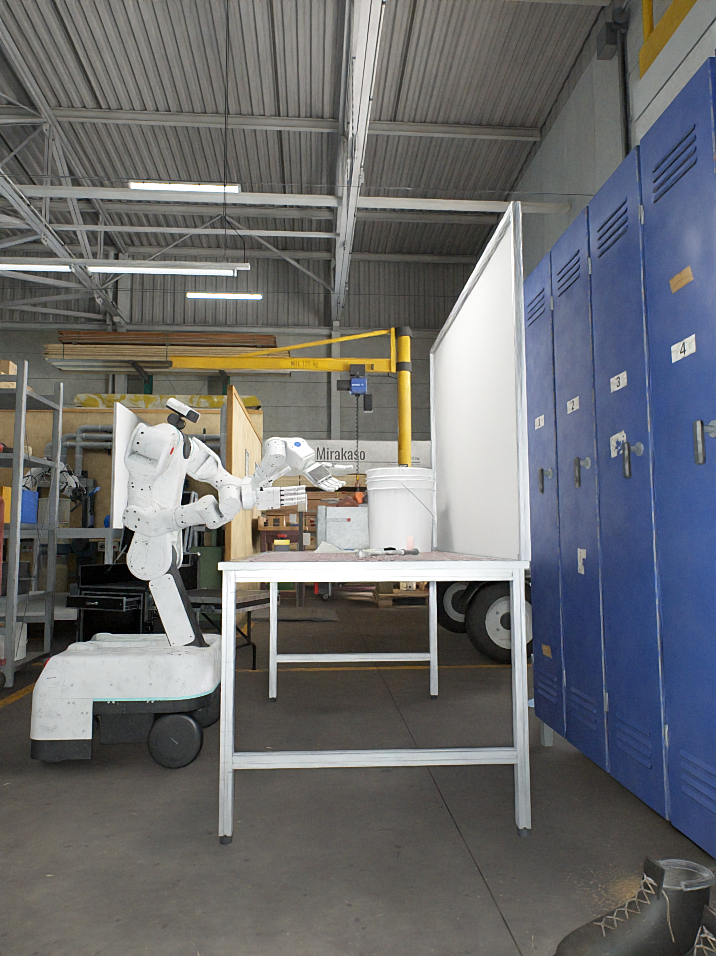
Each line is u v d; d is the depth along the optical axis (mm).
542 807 1790
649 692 1547
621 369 1693
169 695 2095
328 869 1459
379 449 9440
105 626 3850
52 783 1977
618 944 1068
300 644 4535
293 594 6845
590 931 1104
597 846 1563
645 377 1570
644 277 1590
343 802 1828
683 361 1409
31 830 1659
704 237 1335
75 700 2081
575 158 9607
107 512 7935
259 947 1182
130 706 2090
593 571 1858
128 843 1586
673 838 1603
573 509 2002
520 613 1669
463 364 2475
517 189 12336
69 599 3561
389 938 1207
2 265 6220
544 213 10890
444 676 3477
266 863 1487
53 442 3845
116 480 4728
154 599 2319
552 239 10522
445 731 2493
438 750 1643
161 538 2287
